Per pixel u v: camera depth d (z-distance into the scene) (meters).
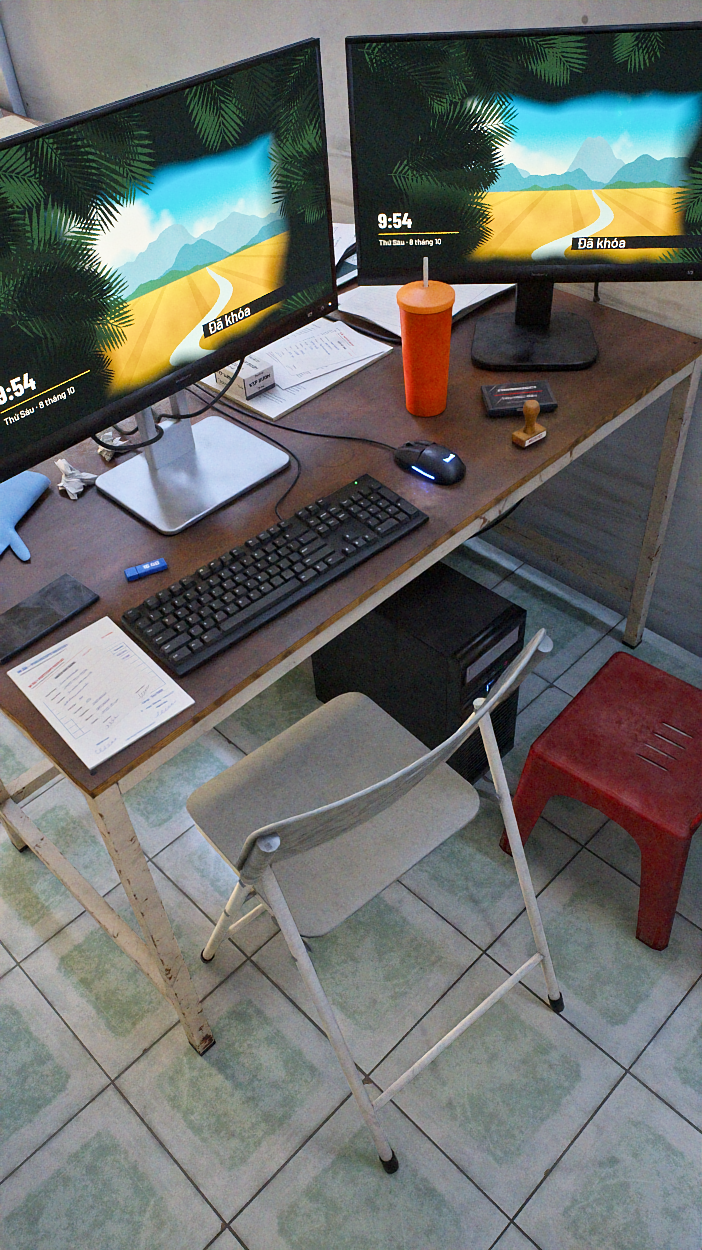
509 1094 1.559
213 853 1.911
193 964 1.748
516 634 1.778
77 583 1.332
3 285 1.119
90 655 1.239
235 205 1.296
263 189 1.317
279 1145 1.525
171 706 1.170
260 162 1.292
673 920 1.673
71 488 1.486
